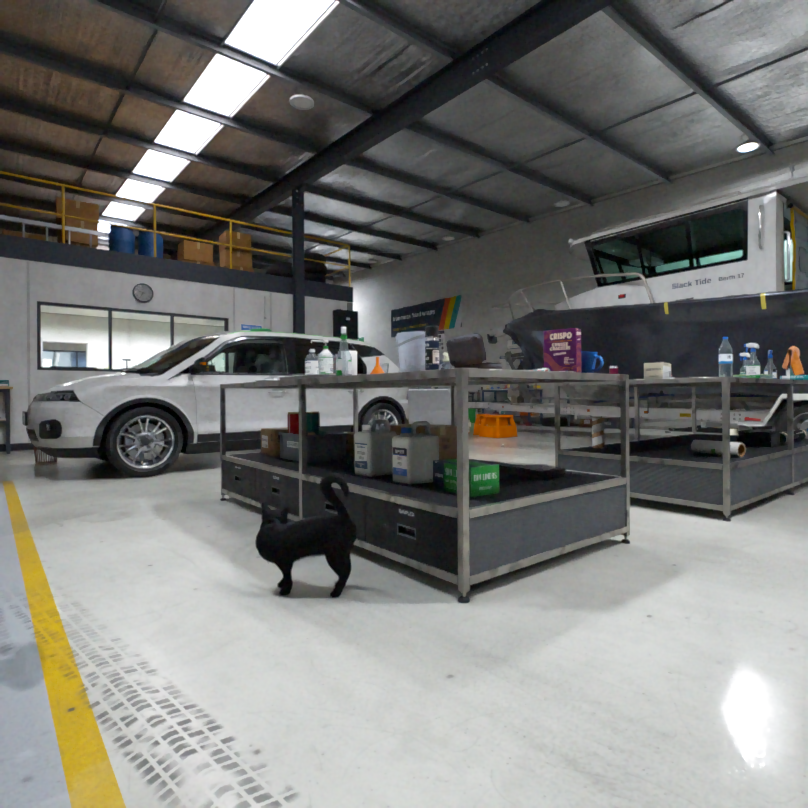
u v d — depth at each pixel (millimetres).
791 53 6505
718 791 940
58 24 6179
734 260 6286
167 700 1233
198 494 3885
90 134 8951
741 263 6227
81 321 12214
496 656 1434
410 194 11615
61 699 1245
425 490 2214
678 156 9584
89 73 7159
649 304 6829
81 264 7838
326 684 1301
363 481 2461
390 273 17831
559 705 1205
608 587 1941
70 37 6408
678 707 1193
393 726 1133
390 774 989
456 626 1622
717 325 6263
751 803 912
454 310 15385
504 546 1950
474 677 1328
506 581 2012
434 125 8528
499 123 8383
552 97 7673
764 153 9255
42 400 4662
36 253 7488
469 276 14929
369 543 2249
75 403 4444
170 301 8641
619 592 1891
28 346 7427
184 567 2210
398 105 7600
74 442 4451
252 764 1019
